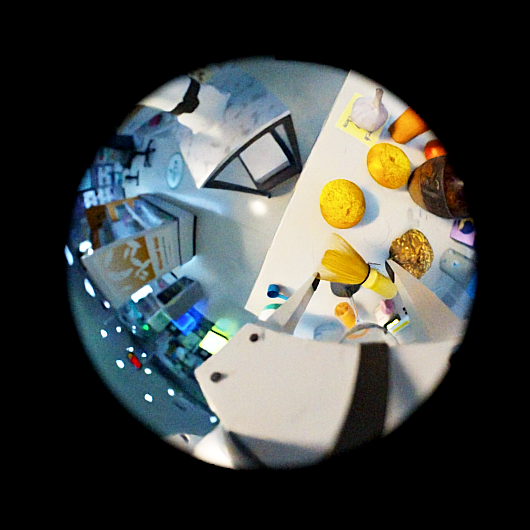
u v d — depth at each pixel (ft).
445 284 0.320
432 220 0.277
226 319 7.803
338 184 0.385
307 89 1.103
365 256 0.560
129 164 2.394
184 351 13.063
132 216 2.756
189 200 4.144
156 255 3.144
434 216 0.260
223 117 0.582
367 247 0.535
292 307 0.340
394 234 0.438
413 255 0.345
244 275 5.011
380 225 0.456
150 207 3.419
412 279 0.169
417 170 0.184
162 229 2.997
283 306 0.366
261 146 1.781
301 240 0.653
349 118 0.245
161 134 2.155
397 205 0.368
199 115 0.457
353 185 0.368
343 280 0.365
